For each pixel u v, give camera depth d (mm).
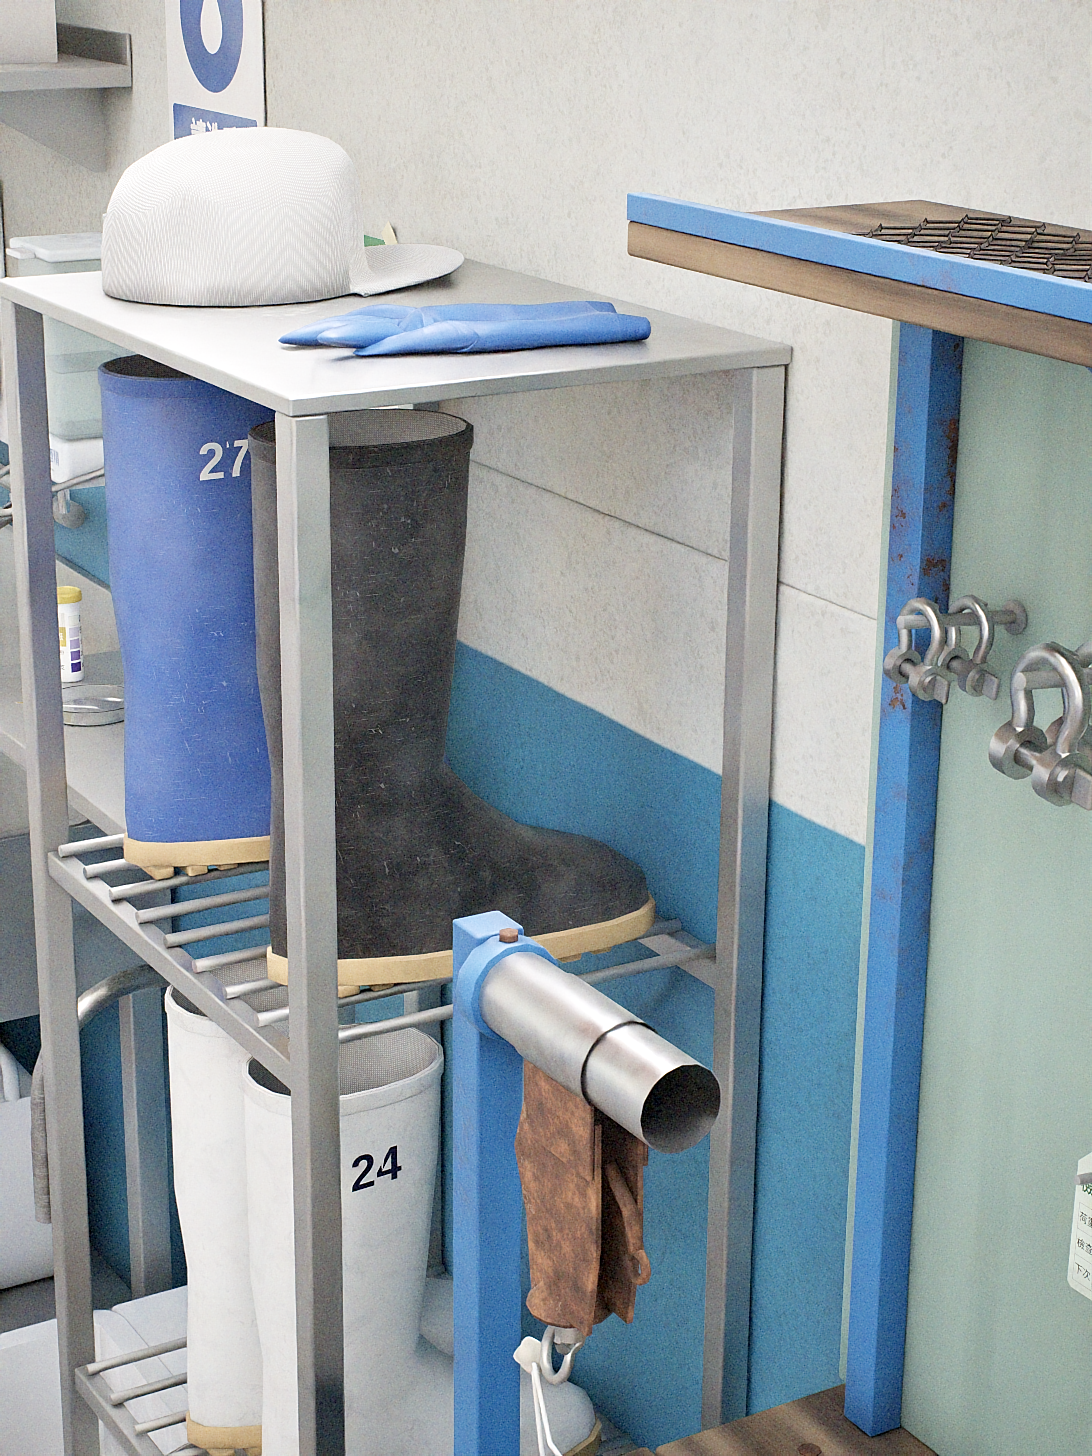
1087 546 1484
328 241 1868
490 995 1443
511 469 2075
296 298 1861
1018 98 1509
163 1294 2899
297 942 1672
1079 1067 1560
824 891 1796
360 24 2177
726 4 1736
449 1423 1981
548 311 1753
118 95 2638
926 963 1671
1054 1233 1604
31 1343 2811
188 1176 2010
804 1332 1903
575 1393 2075
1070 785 1403
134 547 1919
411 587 1714
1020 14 1497
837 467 1710
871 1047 1695
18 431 1975
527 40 1956
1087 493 1478
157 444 1888
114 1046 3085
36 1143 2483
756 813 1824
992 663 1571
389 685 1729
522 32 1961
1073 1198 1583
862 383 1674
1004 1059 1620
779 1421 1784
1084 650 1431
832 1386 1882
